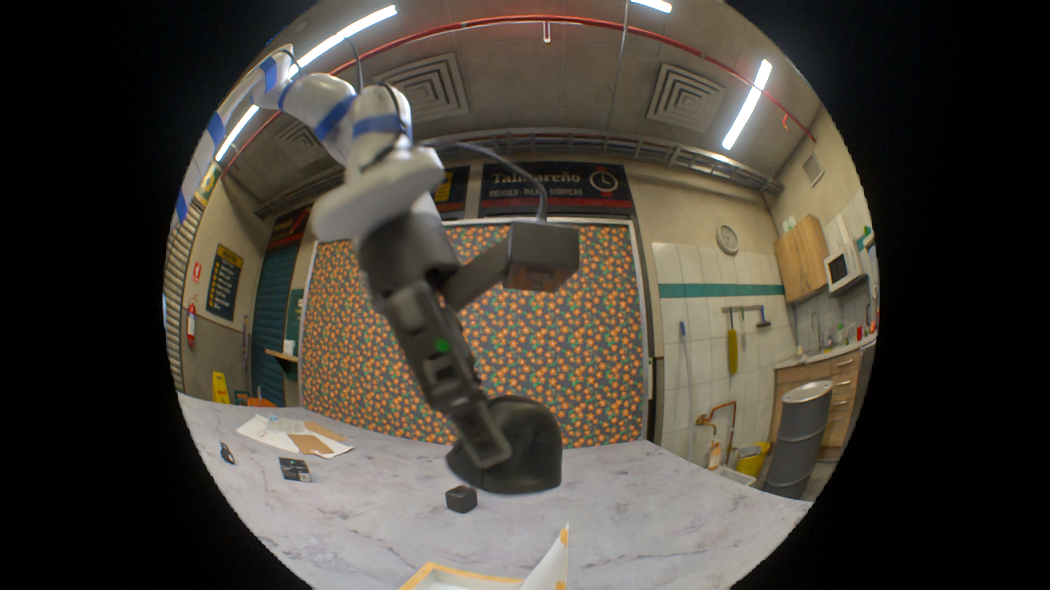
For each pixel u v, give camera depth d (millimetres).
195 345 688
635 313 1196
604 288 1232
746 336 1514
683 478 517
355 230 150
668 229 1773
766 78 510
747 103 889
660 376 1514
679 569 142
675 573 136
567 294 1230
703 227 1766
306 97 148
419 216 174
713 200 1832
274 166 1440
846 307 625
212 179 719
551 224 182
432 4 577
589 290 1231
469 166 2009
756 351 1471
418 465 754
